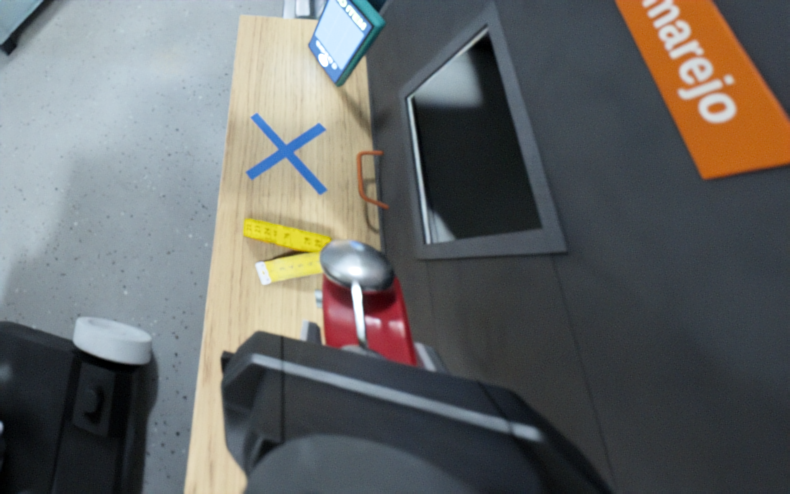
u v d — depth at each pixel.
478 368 0.237
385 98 0.427
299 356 0.159
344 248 0.229
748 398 0.119
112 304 1.058
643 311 0.150
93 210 1.209
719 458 0.124
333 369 0.150
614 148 0.169
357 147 0.453
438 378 0.143
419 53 0.359
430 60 0.337
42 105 1.473
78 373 0.833
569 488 0.112
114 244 1.140
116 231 1.158
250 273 0.413
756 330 0.119
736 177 0.128
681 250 0.140
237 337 0.387
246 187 0.460
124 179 1.238
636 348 0.151
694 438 0.131
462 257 0.263
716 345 0.128
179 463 0.860
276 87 0.517
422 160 0.425
